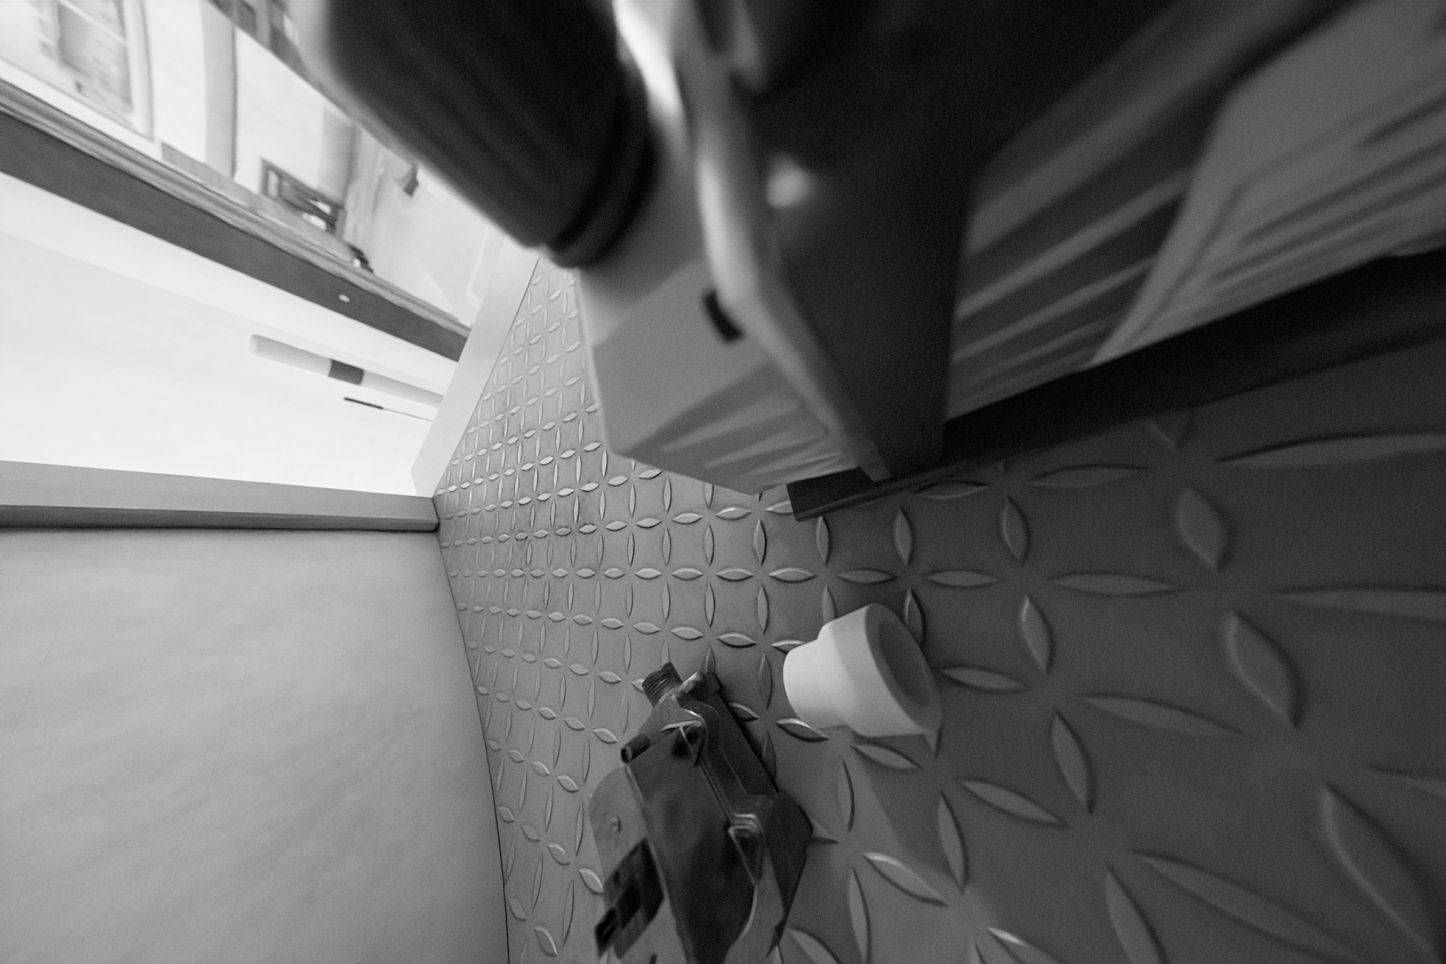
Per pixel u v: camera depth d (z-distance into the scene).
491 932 0.258
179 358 1.985
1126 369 0.115
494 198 0.058
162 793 0.246
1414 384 0.104
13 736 0.248
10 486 0.318
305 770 0.268
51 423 1.979
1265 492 0.109
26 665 0.267
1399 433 0.104
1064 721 0.121
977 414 0.132
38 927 0.216
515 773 0.290
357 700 0.303
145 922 0.222
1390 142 0.051
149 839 0.236
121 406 2.012
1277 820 0.105
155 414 2.063
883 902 0.143
